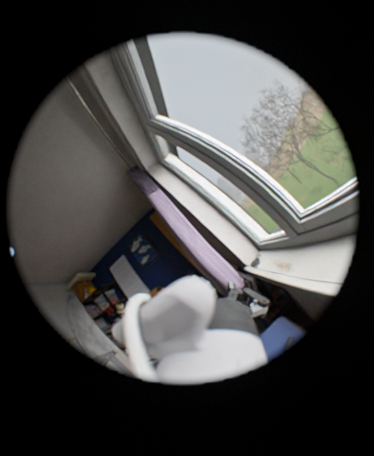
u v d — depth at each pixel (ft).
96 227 4.866
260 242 2.351
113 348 2.559
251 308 0.334
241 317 0.209
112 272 6.265
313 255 0.778
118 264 6.419
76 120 1.725
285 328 0.637
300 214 1.006
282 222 1.279
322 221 0.685
